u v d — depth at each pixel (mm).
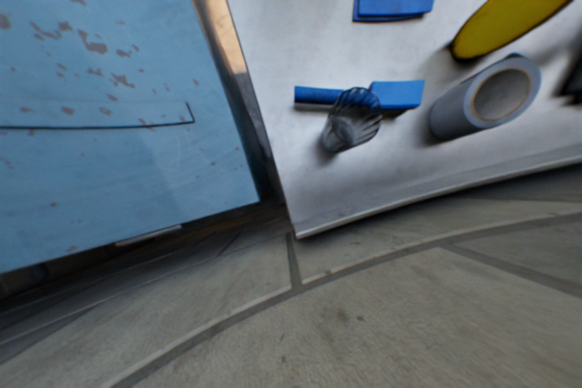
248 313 149
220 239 502
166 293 243
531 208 218
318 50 279
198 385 111
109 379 146
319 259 198
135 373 142
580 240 161
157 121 206
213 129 218
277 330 121
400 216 269
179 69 211
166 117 207
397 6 289
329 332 109
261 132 1109
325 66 282
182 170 215
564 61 344
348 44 286
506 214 212
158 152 210
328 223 225
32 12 196
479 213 225
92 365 168
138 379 137
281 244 290
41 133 198
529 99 287
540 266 137
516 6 273
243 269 233
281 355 106
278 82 270
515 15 276
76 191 202
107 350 178
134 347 165
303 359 100
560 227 179
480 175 279
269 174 1132
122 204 208
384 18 291
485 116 314
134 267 496
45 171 199
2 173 197
